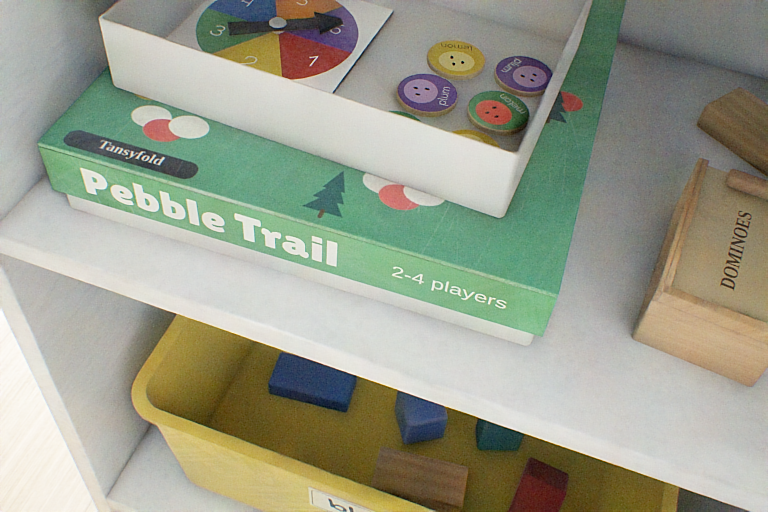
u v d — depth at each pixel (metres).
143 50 0.435
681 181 0.527
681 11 0.593
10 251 0.466
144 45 0.432
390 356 0.424
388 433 0.780
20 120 0.454
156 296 0.446
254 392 0.799
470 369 0.422
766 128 0.537
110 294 0.618
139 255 0.455
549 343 0.436
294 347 0.435
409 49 0.506
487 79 0.492
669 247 0.433
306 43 0.494
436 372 0.419
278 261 0.448
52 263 0.459
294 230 0.418
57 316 0.554
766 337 0.398
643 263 0.478
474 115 0.460
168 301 0.446
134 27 0.464
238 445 0.603
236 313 0.434
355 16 0.516
